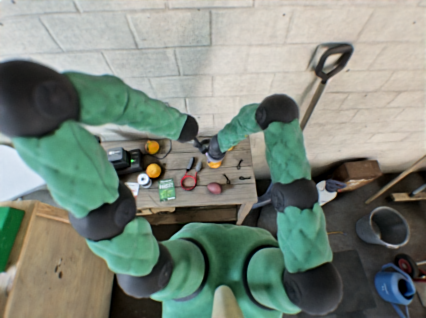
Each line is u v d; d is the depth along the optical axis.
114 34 0.678
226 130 0.687
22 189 1.037
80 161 0.286
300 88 0.942
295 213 0.438
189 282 0.516
